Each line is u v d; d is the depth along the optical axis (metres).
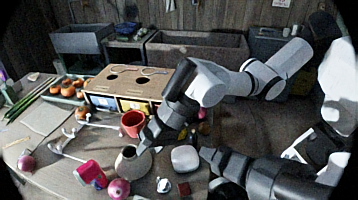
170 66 1.904
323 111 0.459
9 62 1.807
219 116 1.909
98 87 0.836
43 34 2.274
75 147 0.709
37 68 2.267
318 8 1.574
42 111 0.899
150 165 0.619
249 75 0.439
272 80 0.440
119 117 0.858
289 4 1.648
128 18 2.207
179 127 0.376
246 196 1.058
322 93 0.460
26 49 2.042
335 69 0.377
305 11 1.654
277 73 0.474
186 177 0.599
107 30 2.155
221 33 2.021
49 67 2.485
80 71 2.413
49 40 2.402
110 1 2.101
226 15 1.915
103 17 2.271
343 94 0.369
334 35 0.406
